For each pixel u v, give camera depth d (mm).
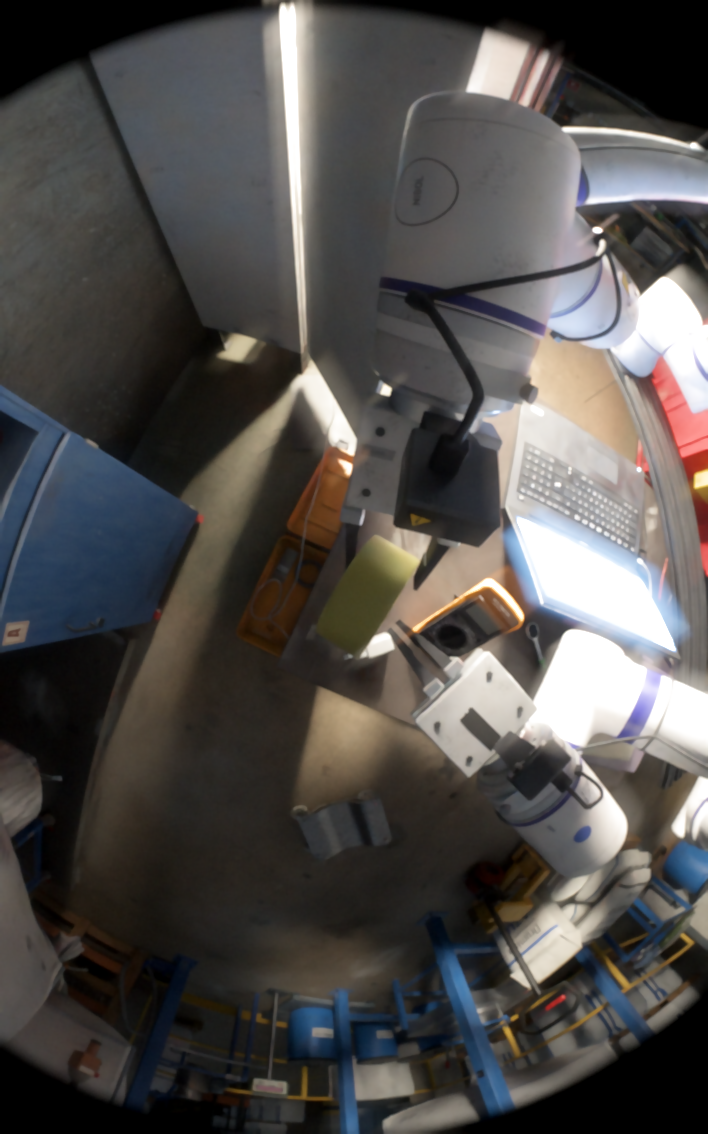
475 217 89
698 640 595
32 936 350
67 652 1397
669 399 1163
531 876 1174
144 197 606
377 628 285
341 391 1177
